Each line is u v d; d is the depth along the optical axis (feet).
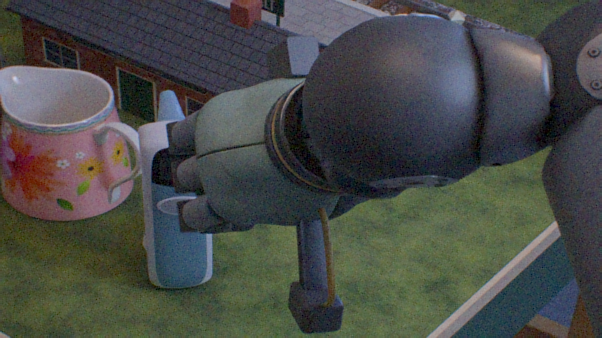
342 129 1.691
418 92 1.654
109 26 3.342
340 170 1.778
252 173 2.047
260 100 2.084
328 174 1.892
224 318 2.925
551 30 1.685
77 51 3.437
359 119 1.673
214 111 2.118
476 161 1.725
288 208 2.078
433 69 1.661
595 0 1.696
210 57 3.230
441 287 3.020
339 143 1.706
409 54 1.668
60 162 3.033
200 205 2.217
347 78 1.682
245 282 3.012
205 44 3.243
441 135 1.668
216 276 3.024
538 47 1.661
